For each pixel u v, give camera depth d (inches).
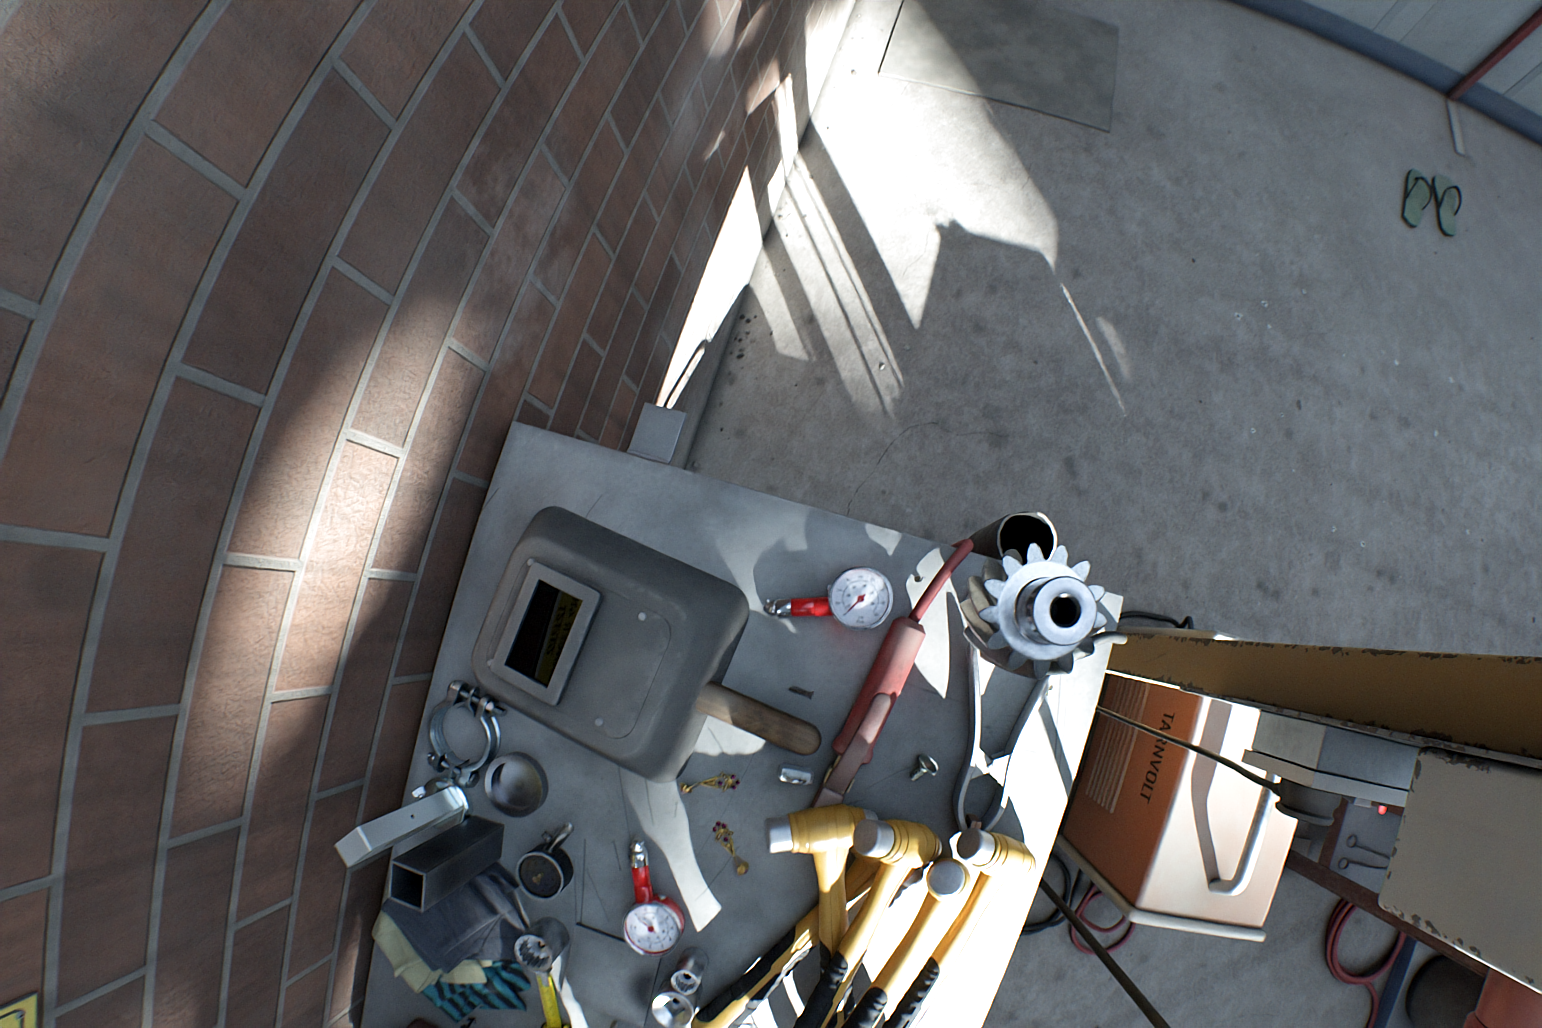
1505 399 51.42
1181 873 34.19
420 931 22.25
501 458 26.99
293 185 13.64
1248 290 56.62
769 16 42.67
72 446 9.82
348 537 19.82
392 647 23.60
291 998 19.23
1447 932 7.88
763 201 57.46
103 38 7.73
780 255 61.62
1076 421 56.21
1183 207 58.76
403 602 23.76
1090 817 45.23
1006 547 34.57
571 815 24.17
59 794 10.21
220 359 13.20
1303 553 51.89
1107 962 22.79
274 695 17.50
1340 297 55.48
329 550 19.01
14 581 8.94
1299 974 44.74
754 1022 22.03
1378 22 55.10
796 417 58.69
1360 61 60.17
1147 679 27.88
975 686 22.71
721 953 22.69
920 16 65.54
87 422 10.06
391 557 22.42
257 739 16.94
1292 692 17.26
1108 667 32.66
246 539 15.42
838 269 60.80
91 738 11.08
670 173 36.53
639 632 22.22
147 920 12.74
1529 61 47.56
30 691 9.46
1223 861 33.97
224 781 15.65
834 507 57.02
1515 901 6.83
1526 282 53.14
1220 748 35.33
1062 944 48.40
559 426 33.31
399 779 25.63
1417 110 58.28
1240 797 34.59
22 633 9.21
